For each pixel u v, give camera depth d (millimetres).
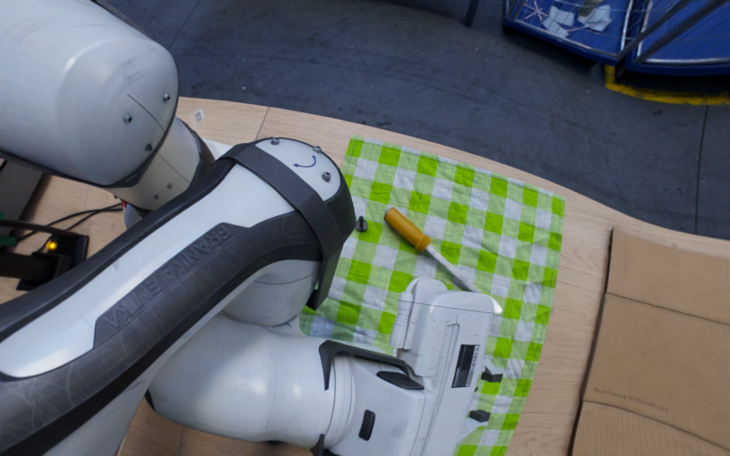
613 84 1574
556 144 1488
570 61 1602
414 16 1643
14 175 485
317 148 234
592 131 1508
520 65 1581
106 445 114
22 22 126
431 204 503
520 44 1615
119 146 158
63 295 113
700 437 416
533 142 1489
